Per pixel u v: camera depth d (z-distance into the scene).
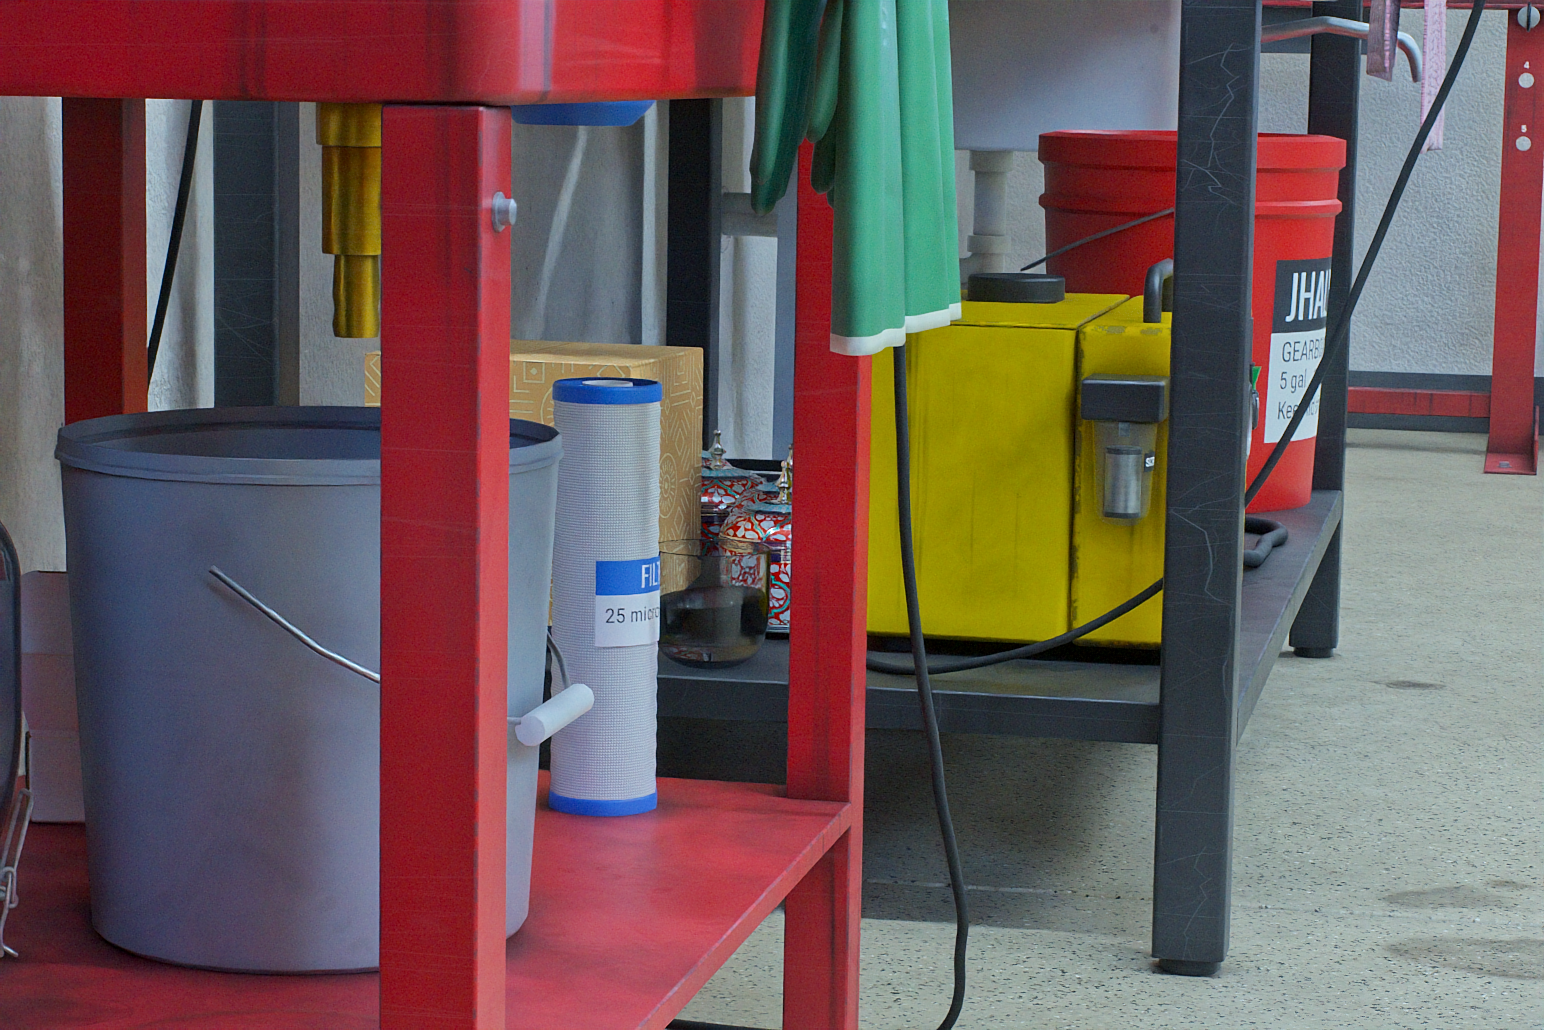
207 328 2.580
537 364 2.556
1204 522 2.351
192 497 1.637
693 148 3.756
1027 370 2.556
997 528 2.575
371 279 1.464
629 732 2.034
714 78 1.615
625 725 2.032
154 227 2.472
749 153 4.322
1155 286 2.565
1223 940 2.387
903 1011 2.295
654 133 3.855
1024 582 2.576
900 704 2.464
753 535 2.641
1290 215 3.409
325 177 1.457
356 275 1.461
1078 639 2.573
